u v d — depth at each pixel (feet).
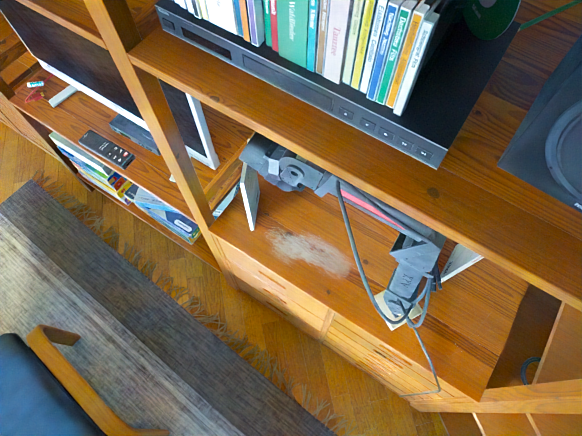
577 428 2.721
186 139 3.537
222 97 1.743
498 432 3.551
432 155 1.519
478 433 4.417
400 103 1.464
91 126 4.177
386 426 4.850
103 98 3.980
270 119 1.694
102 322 5.324
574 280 1.406
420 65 1.316
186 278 5.620
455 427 4.442
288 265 3.516
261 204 3.769
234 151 4.060
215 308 5.443
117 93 3.613
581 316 3.054
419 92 1.571
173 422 4.825
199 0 1.658
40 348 4.059
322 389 5.023
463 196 1.546
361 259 3.547
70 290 5.504
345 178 1.625
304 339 5.282
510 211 1.521
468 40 1.700
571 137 1.311
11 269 5.620
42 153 6.485
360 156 1.619
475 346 3.238
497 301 3.398
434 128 1.496
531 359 3.770
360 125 1.631
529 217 1.511
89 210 6.030
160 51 1.858
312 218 3.713
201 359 5.141
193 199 3.170
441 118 1.517
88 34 1.924
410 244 2.178
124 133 4.030
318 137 1.657
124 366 5.091
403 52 1.306
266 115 1.703
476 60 1.650
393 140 1.588
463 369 3.161
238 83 1.778
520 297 3.415
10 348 3.943
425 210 1.518
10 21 3.727
